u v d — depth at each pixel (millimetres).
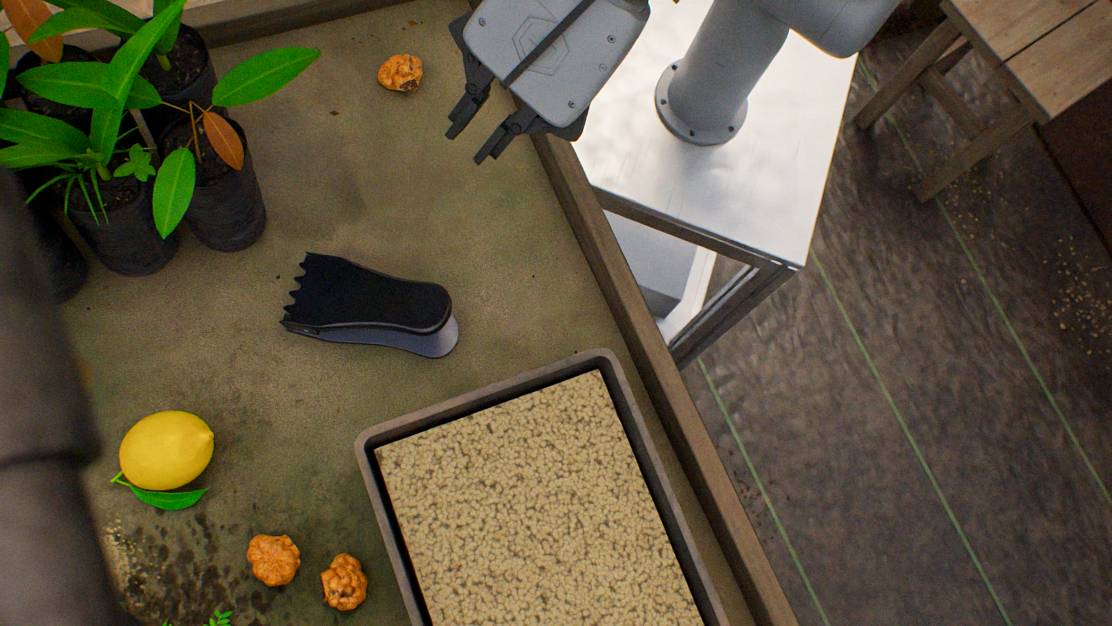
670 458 883
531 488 799
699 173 1181
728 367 1786
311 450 821
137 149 689
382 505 756
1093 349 1957
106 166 726
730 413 1758
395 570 742
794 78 1254
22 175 777
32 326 123
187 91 759
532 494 797
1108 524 1839
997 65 1634
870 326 1873
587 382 837
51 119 663
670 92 1185
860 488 1763
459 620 754
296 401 831
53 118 664
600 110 1181
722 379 1776
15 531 115
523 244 923
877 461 1786
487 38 643
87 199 688
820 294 1874
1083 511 1837
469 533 777
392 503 773
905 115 2050
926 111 2064
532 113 678
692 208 1164
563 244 931
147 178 715
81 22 616
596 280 926
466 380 867
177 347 822
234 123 753
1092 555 1812
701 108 1146
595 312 912
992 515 1797
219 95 694
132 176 728
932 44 1748
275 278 861
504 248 917
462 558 769
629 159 1168
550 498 800
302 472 814
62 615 113
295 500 806
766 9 966
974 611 1732
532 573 777
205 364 823
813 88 1255
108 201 721
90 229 733
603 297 919
